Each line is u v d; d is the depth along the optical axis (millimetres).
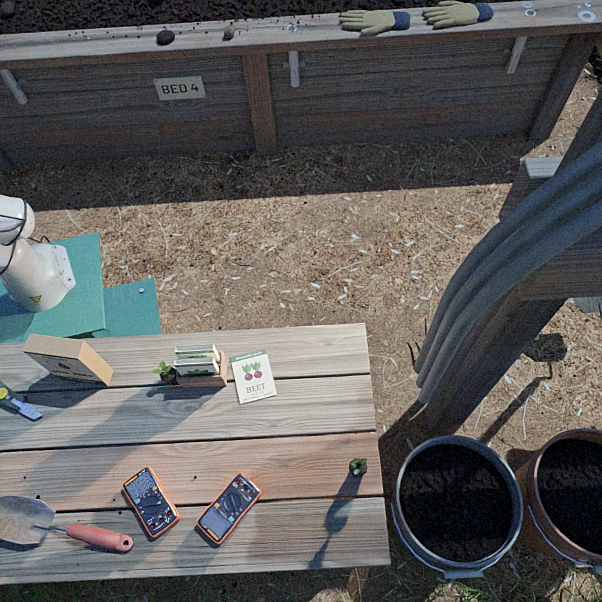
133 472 1127
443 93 2135
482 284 637
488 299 614
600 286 801
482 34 1806
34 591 1521
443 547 1305
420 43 1932
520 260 558
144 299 2017
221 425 1167
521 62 2023
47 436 1170
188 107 2142
